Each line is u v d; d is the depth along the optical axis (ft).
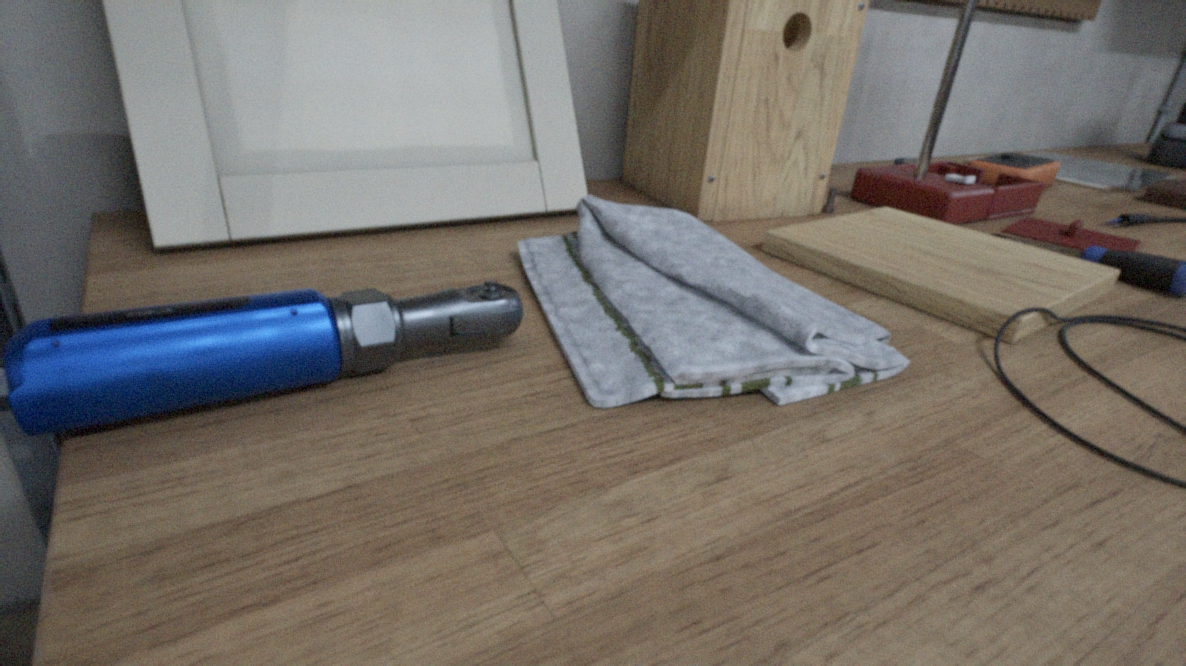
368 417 0.952
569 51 2.270
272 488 0.801
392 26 1.706
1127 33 4.245
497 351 1.165
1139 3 4.171
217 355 0.882
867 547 0.785
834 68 1.987
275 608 0.646
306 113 1.600
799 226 1.841
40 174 1.656
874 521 0.829
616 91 2.432
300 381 0.966
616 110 2.465
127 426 0.890
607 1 2.269
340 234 1.671
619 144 2.534
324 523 0.755
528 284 1.461
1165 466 0.990
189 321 0.876
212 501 0.773
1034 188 2.388
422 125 1.744
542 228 1.846
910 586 0.734
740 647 0.645
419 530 0.756
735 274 1.292
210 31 1.498
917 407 1.096
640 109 2.256
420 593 0.675
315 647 0.611
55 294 1.775
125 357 0.830
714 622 0.670
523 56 1.873
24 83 1.572
